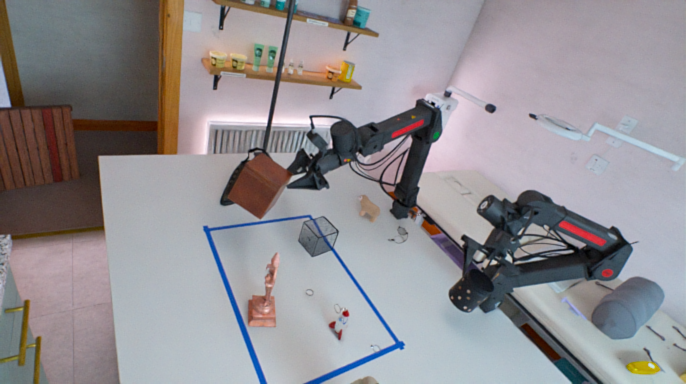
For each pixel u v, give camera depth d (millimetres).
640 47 1714
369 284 1018
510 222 900
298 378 738
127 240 907
